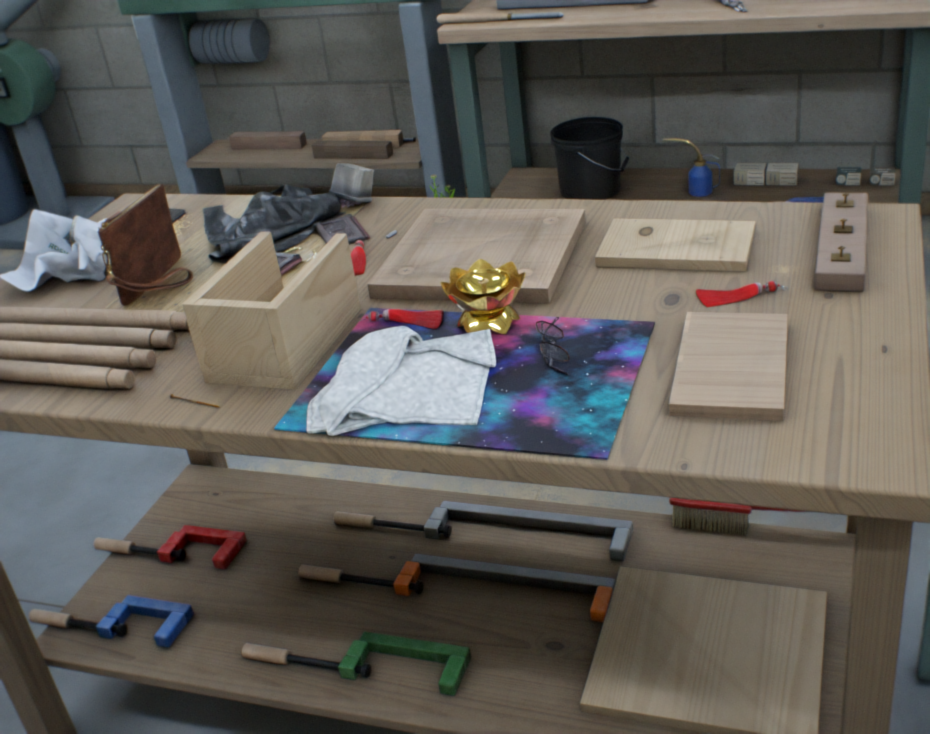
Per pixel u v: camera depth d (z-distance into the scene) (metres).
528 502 2.303
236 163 4.040
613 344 1.531
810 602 1.933
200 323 1.523
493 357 1.523
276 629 2.062
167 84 3.979
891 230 1.745
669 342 1.526
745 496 1.257
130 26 4.304
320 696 1.905
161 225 1.908
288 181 4.457
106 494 2.861
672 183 3.702
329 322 1.622
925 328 1.480
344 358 1.500
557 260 1.733
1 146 4.470
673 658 1.859
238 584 2.185
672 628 1.918
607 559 2.122
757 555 2.082
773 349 1.444
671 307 1.612
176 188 4.634
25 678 2.011
